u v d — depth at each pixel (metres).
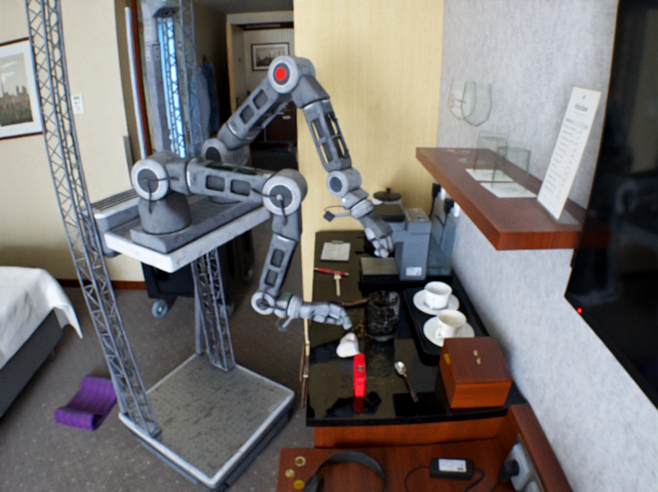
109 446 1.644
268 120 1.158
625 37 0.378
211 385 1.831
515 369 0.933
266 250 3.574
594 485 0.556
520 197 0.708
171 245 1.032
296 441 1.737
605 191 0.450
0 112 2.369
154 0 0.958
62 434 1.668
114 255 1.222
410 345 1.084
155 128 1.161
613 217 0.435
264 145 7.649
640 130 0.375
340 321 1.127
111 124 2.441
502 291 1.034
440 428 0.876
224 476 1.406
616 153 0.423
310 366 1.018
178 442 1.512
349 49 1.516
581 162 0.664
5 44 2.159
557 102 0.730
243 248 2.770
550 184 0.634
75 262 1.225
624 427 0.508
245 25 5.006
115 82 2.326
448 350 0.924
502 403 0.855
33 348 1.890
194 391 1.791
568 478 0.638
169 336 2.451
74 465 1.513
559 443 0.692
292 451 0.892
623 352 0.405
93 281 1.189
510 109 0.954
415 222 1.275
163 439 1.520
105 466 1.536
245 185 0.979
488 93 1.088
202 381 1.854
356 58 1.530
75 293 2.898
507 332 0.993
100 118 2.422
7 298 1.721
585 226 0.498
